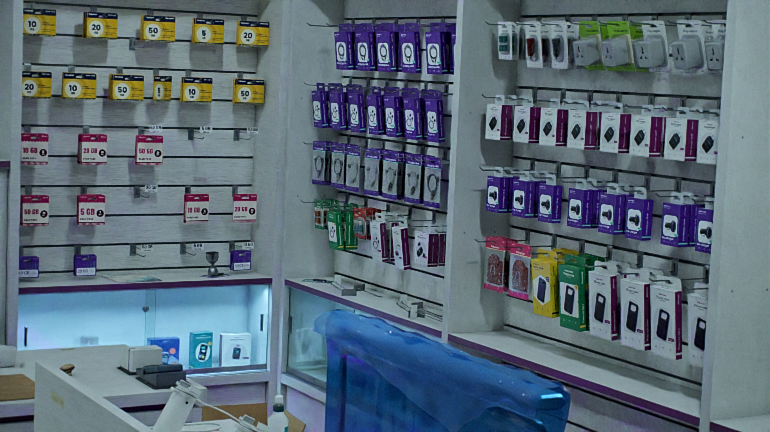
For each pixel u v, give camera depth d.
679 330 3.909
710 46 3.734
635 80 4.252
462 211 4.723
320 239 5.856
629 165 4.281
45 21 5.352
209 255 5.743
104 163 5.528
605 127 4.144
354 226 5.468
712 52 3.734
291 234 5.788
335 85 5.591
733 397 3.714
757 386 3.752
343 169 5.555
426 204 5.019
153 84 5.584
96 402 2.746
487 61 4.707
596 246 4.421
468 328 4.786
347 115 5.571
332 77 5.802
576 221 4.272
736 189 3.639
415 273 5.346
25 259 5.416
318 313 5.887
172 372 4.117
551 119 4.355
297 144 5.757
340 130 5.557
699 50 3.854
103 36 5.470
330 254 5.886
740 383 3.721
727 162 3.614
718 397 3.688
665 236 3.927
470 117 4.699
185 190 5.814
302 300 5.843
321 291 5.520
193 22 5.660
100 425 2.726
